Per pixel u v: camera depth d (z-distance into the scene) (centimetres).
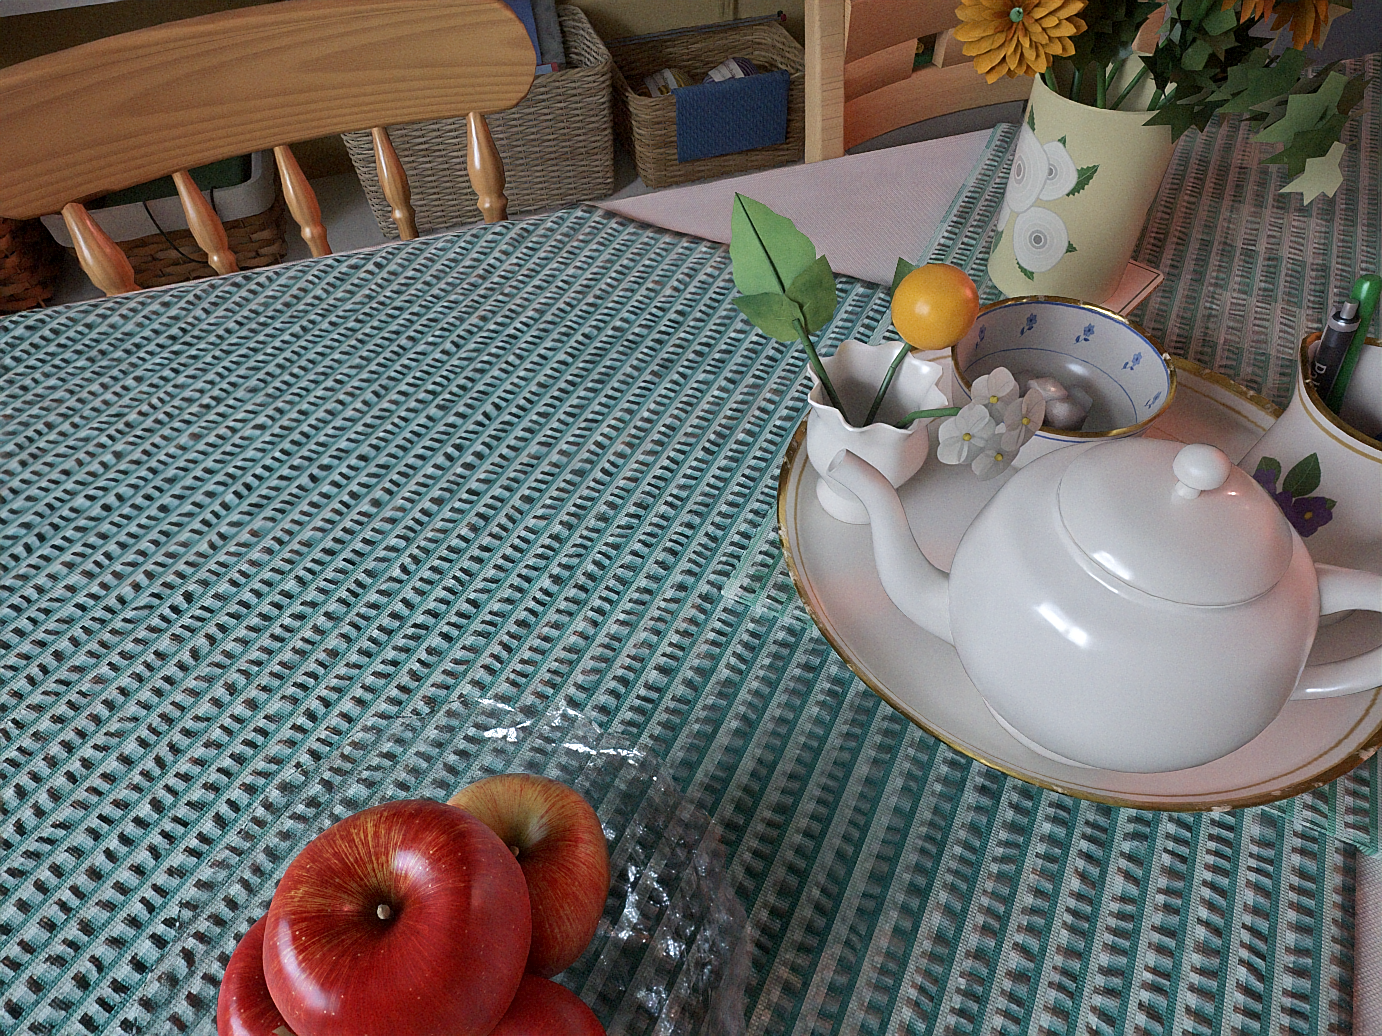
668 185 148.1
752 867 37.6
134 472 54.0
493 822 31.0
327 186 151.8
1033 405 36.7
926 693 42.5
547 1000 27.3
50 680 44.6
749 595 46.5
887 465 44.4
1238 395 54.1
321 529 50.7
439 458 54.2
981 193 72.1
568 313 63.4
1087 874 37.1
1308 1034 33.0
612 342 61.1
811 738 41.5
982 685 36.9
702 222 71.2
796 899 36.7
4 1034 34.3
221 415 57.2
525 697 43.2
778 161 150.8
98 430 56.6
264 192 127.3
